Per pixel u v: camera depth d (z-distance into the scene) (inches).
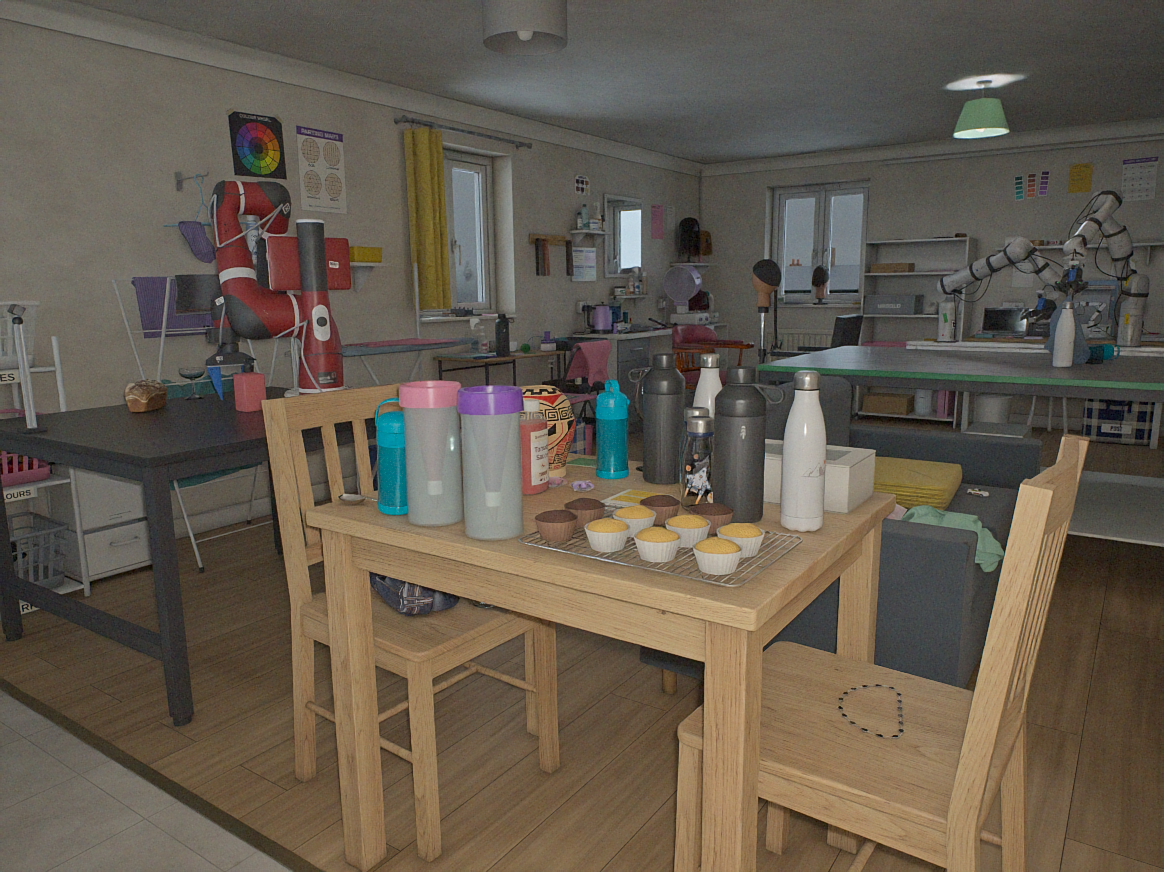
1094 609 115.54
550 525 49.56
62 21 129.66
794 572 46.19
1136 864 64.99
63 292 134.04
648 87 187.70
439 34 146.75
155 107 143.31
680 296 291.42
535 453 63.49
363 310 185.30
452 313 210.03
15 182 126.98
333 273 102.57
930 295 271.97
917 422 272.34
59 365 118.75
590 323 260.74
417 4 131.15
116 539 131.79
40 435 94.85
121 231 140.60
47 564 126.93
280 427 71.51
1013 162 253.21
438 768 79.13
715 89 190.38
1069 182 245.78
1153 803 72.54
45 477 120.56
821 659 61.29
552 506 60.72
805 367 137.74
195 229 140.28
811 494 52.88
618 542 47.80
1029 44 157.29
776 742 50.24
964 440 119.10
